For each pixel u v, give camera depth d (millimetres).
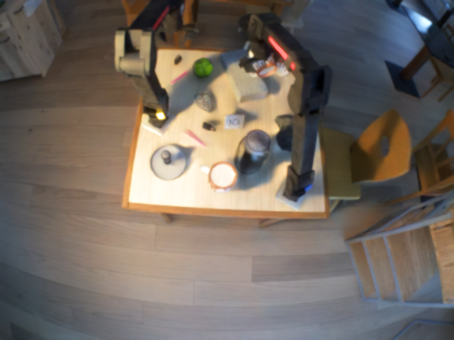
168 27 727
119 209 1522
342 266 1546
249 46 2058
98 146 1635
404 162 904
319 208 871
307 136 641
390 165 987
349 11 2537
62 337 1170
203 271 1461
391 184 1787
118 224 1491
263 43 679
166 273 1433
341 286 1499
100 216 1491
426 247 1149
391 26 2627
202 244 1513
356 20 2483
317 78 568
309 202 874
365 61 2216
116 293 1350
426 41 1441
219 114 946
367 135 1168
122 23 2044
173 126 912
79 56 1877
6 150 1530
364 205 1703
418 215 1209
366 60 2225
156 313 1342
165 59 1009
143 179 839
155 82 662
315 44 2180
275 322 1393
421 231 1179
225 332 1346
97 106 1732
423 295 1501
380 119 1080
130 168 846
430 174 1338
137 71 538
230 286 1447
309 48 2146
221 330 1349
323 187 900
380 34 2474
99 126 1683
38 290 1254
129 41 514
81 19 2049
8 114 1629
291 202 857
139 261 1436
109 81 1811
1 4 933
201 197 842
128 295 1357
